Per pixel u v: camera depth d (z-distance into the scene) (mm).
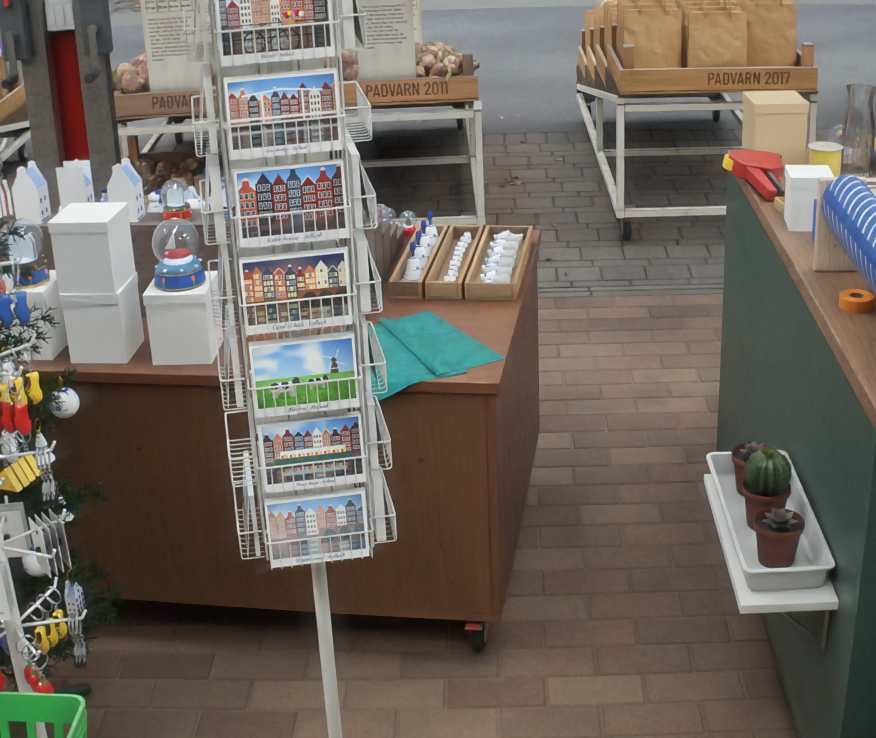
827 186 2485
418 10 6054
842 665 2277
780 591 2337
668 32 5177
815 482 2483
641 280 5106
